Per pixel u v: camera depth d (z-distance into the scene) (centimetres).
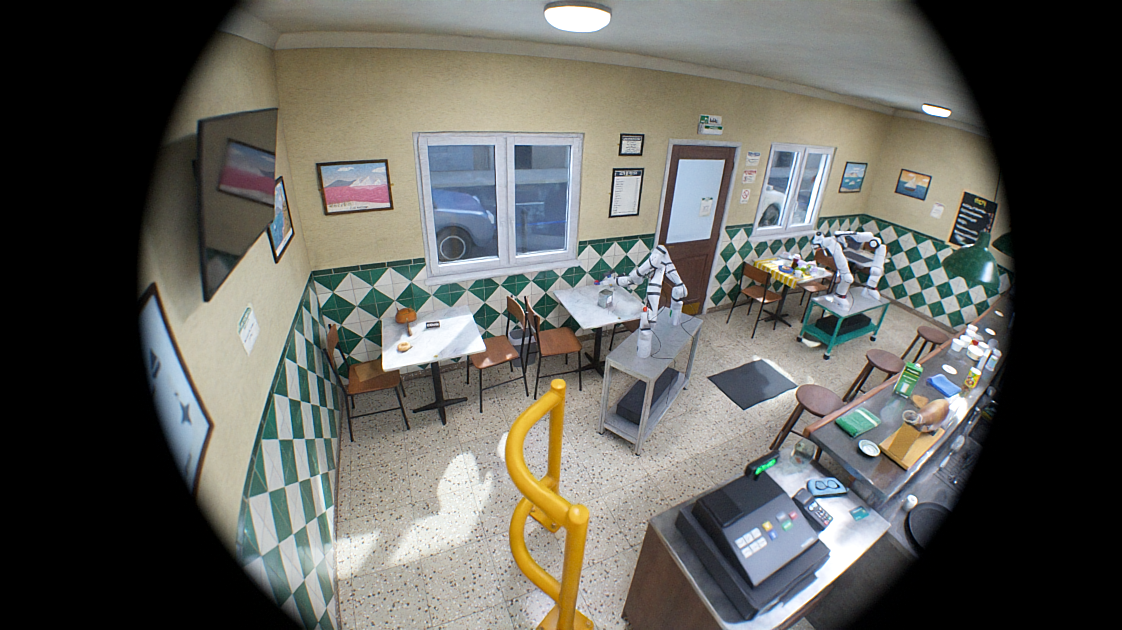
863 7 109.1
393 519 225.7
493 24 209.5
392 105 254.9
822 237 428.1
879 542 141.4
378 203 276.2
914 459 152.2
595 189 350.3
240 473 115.1
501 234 330.3
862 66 220.8
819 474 162.6
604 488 258.7
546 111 302.7
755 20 155.7
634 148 349.2
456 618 178.1
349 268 286.1
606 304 337.4
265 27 171.3
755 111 393.4
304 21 179.0
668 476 269.5
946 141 441.8
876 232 556.8
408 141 269.0
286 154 235.4
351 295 294.8
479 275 329.8
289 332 202.5
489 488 253.2
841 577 158.6
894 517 143.9
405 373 343.2
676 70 333.8
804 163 462.0
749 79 369.6
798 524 125.0
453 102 271.2
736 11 145.6
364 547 206.7
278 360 178.1
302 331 228.5
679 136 365.8
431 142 277.1
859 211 562.3
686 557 129.5
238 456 117.0
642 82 326.9
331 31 214.9
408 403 320.1
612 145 339.6
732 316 489.5
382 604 178.9
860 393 357.1
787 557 115.7
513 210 326.1
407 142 269.0
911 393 199.1
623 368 265.7
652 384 255.0
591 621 179.6
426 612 178.9
